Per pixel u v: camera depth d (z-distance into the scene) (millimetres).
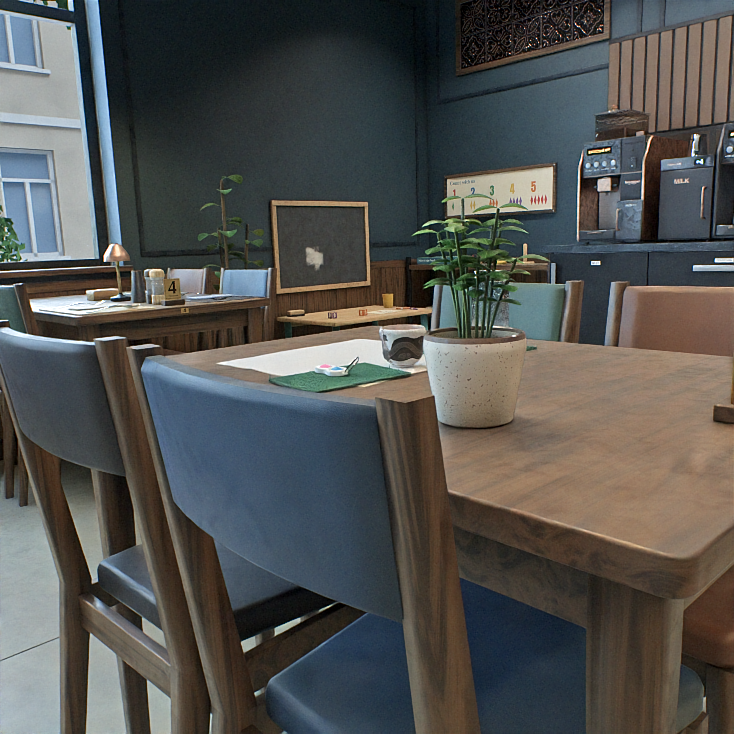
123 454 803
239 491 552
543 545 515
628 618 512
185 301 2711
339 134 4507
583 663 816
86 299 3053
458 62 4764
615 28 3976
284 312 4352
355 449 451
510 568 605
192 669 875
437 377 764
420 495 431
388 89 4762
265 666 958
